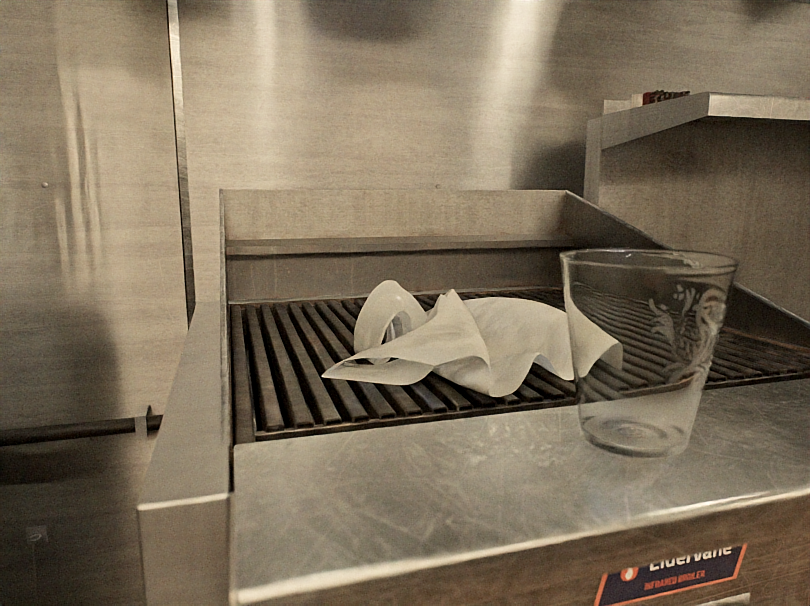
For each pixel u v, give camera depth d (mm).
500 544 318
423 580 305
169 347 1304
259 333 831
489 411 552
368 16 1308
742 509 363
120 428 1236
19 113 1148
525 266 1238
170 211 1257
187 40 1212
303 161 1320
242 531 329
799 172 1435
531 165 1485
